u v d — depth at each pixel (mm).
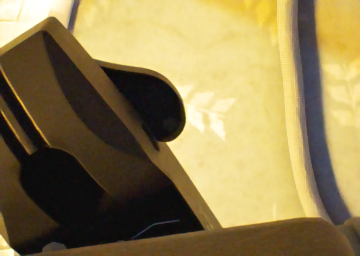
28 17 323
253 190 316
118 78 144
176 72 318
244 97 313
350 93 306
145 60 319
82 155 127
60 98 125
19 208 130
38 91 125
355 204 309
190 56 316
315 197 306
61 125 126
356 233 127
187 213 138
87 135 126
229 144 316
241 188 317
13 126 126
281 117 311
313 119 309
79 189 136
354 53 304
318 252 61
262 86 312
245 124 314
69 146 127
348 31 304
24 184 129
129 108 139
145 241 67
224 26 312
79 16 323
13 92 126
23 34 133
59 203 136
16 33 325
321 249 61
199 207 146
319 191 311
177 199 138
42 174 135
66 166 135
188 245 65
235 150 316
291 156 306
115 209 137
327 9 304
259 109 313
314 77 308
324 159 310
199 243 65
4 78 126
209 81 315
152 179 135
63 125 126
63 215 137
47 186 136
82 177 135
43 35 124
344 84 306
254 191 316
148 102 146
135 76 144
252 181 316
